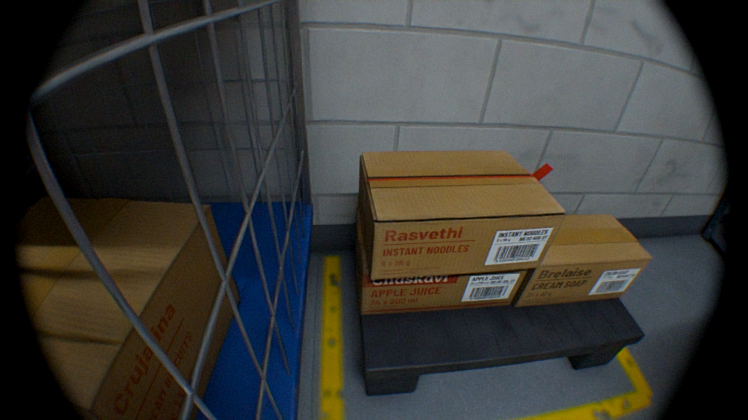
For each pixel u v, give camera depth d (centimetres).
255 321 51.4
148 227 37.7
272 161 75.0
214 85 62.9
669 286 87.1
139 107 59.9
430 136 74.8
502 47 63.5
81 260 32.3
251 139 67.2
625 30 62.0
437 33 61.0
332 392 61.5
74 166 65.7
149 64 58.6
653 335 73.1
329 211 85.7
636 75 68.7
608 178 87.7
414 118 71.7
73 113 61.9
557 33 62.2
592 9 59.3
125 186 74.7
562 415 58.3
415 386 60.3
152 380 29.4
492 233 47.6
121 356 25.1
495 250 49.9
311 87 65.4
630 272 60.4
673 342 70.8
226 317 48.7
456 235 46.8
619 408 58.5
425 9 58.1
